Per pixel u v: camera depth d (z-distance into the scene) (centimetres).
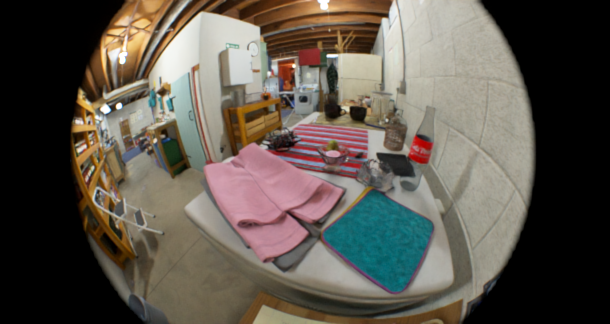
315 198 29.4
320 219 25.0
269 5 117.3
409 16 48.1
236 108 150.5
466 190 22.6
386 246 18.0
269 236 20.2
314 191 29.2
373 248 18.3
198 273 64.0
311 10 133.5
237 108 149.6
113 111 209.9
